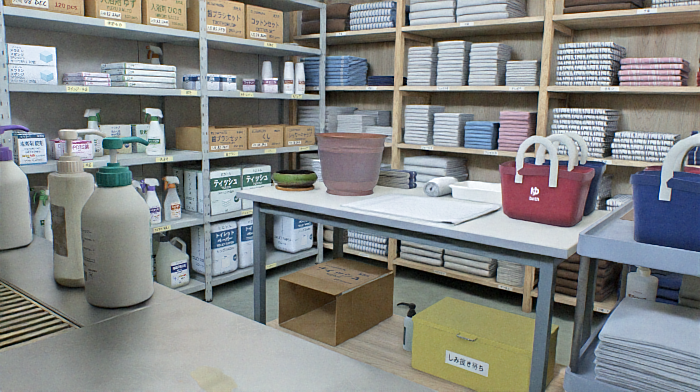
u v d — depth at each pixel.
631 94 2.900
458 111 3.547
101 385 0.543
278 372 0.580
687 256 1.112
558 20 2.726
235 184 3.122
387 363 1.878
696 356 1.158
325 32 3.558
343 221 1.809
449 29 3.155
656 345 1.207
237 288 3.286
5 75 2.086
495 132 3.078
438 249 3.353
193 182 3.061
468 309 1.892
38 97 2.579
